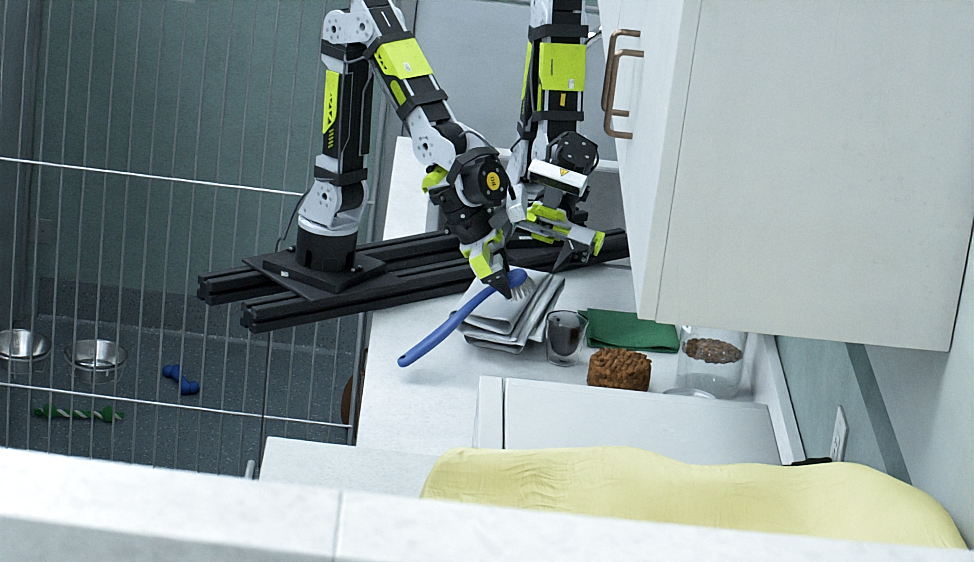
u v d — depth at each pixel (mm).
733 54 2443
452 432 3483
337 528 724
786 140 2474
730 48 2441
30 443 5168
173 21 5656
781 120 2467
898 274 2527
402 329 3811
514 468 2321
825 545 764
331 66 3752
